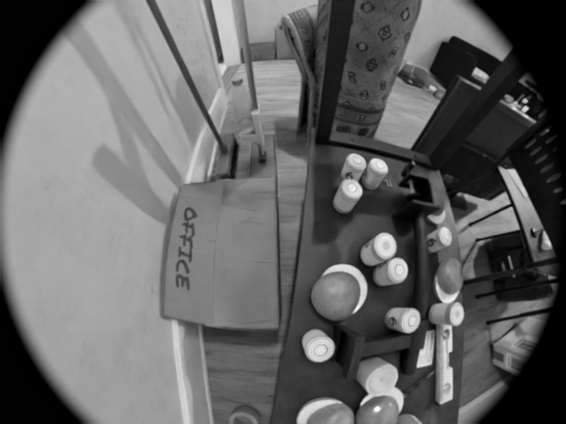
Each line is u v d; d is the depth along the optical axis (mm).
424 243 299
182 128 578
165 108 441
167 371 307
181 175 599
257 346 525
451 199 734
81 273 170
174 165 544
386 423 151
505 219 662
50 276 115
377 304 310
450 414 153
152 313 342
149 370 250
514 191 254
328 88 329
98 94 184
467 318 464
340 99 558
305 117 912
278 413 213
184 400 299
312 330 289
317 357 218
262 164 824
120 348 202
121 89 239
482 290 505
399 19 235
